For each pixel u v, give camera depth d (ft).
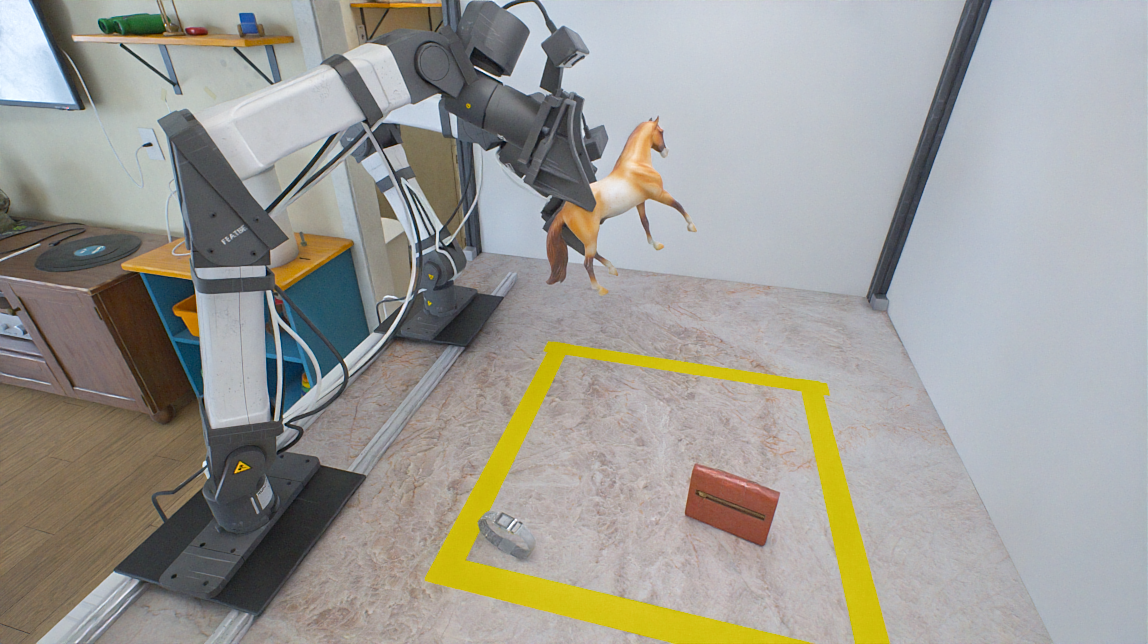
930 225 3.260
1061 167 2.128
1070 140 2.097
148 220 7.074
